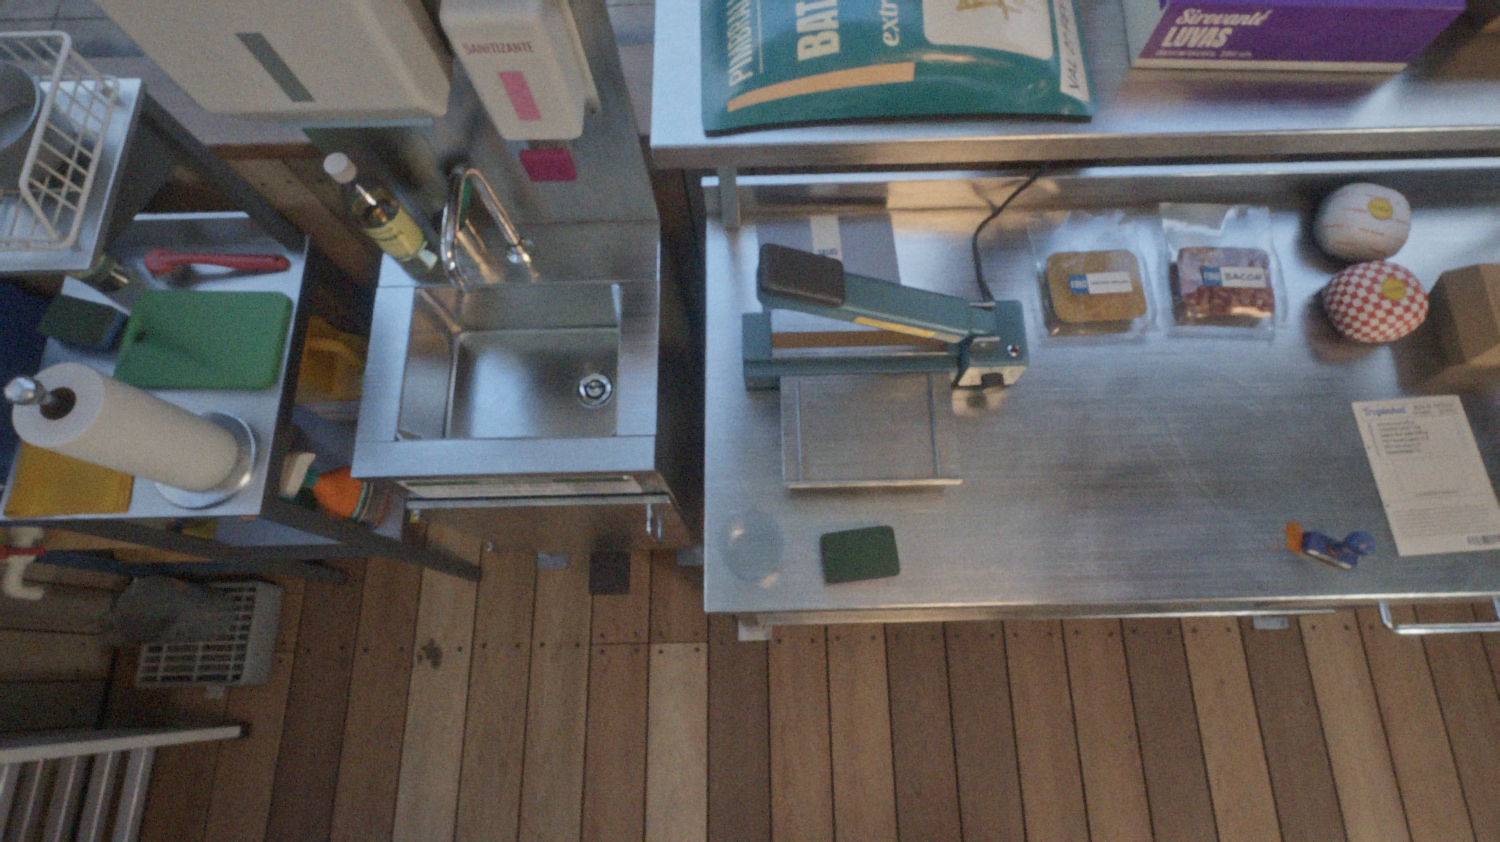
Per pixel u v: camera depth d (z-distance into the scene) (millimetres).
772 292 824
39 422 850
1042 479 1022
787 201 1123
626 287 1136
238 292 1148
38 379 865
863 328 1019
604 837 1690
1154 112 621
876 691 1776
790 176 1086
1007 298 1103
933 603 975
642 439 1065
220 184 1020
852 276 889
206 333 1128
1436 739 1734
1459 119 616
